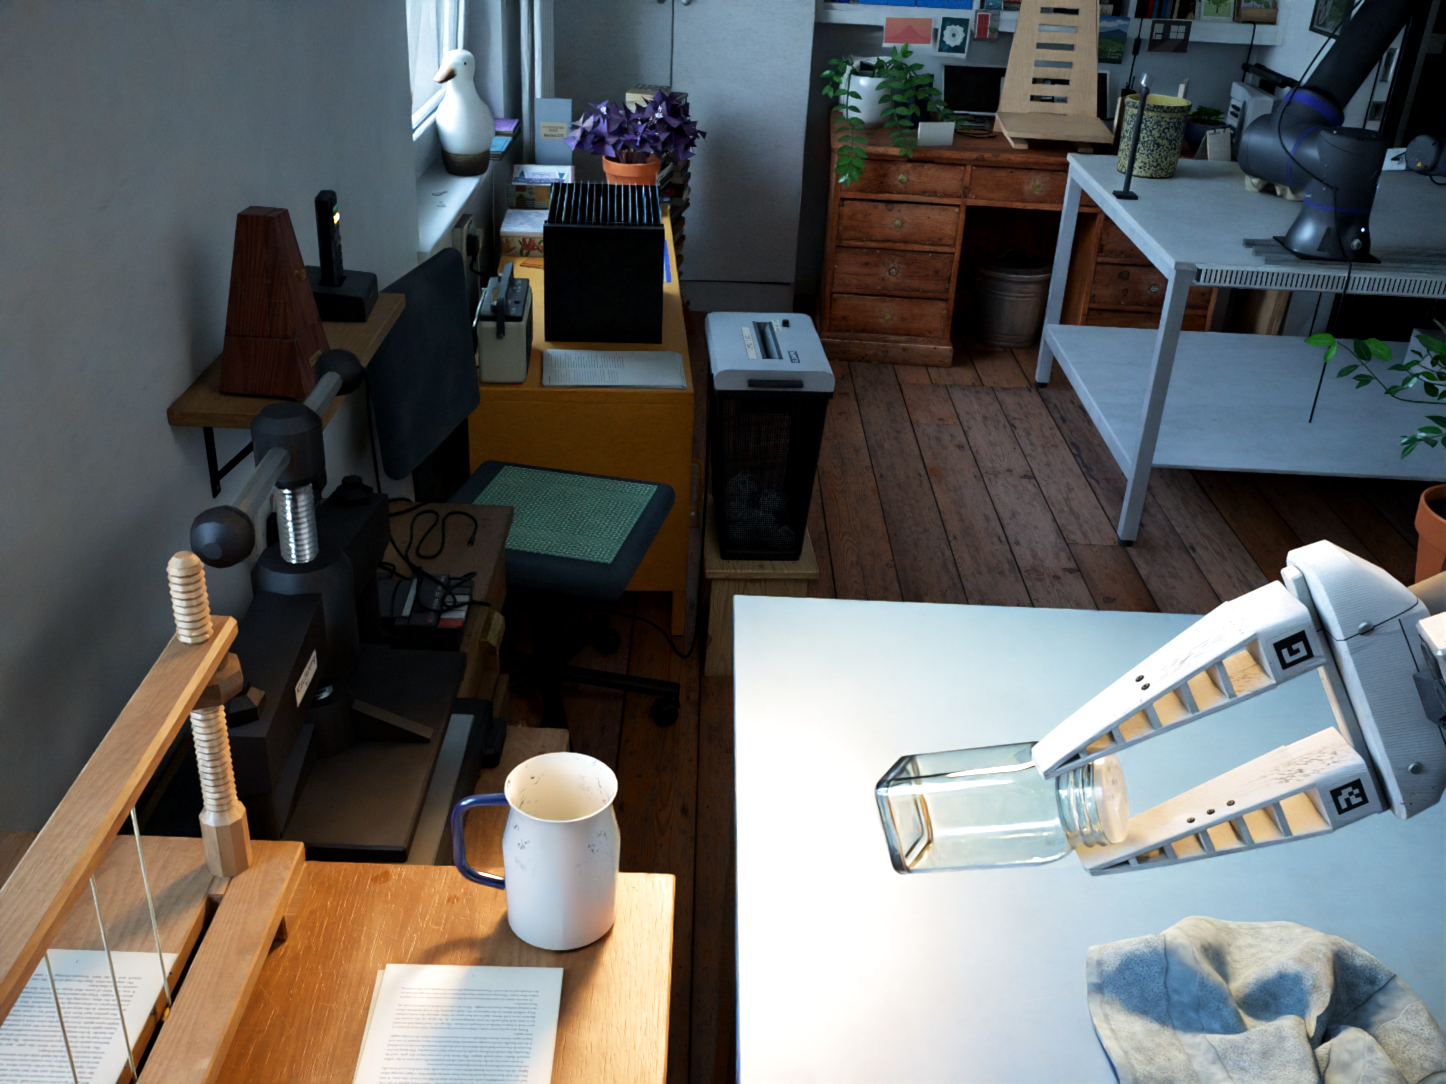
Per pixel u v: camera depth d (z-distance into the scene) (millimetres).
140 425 1604
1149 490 4067
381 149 2724
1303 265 3362
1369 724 565
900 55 4731
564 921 1052
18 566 1328
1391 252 3494
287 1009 1007
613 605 3317
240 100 1897
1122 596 3479
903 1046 991
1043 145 4736
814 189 5431
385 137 2753
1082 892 1145
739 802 1229
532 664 2838
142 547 1625
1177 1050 993
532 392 2891
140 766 849
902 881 1147
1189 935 1050
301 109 2181
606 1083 962
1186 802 601
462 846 1071
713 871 2491
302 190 2205
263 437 1294
